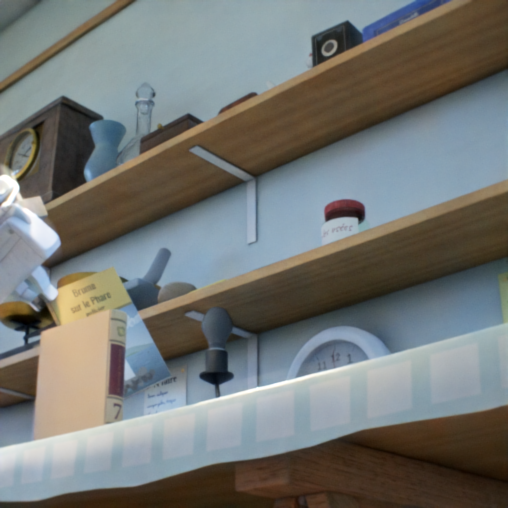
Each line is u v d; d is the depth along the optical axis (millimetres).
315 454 699
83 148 2228
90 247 2248
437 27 1465
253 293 1591
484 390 546
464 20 1446
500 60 1544
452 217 1325
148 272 1889
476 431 718
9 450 872
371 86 1624
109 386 1006
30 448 849
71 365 1058
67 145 2189
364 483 738
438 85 1618
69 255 2291
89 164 2097
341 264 1479
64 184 2147
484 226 1352
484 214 1315
